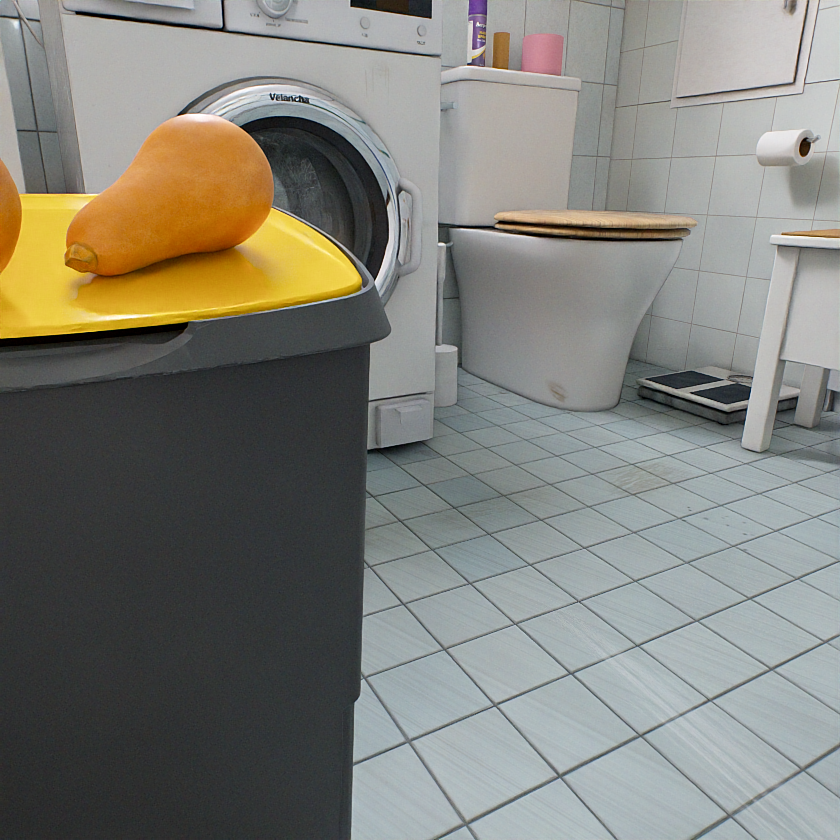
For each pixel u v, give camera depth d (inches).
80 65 36.59
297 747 14.92
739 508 45.37
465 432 58.78
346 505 13.91
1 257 10.20
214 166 12.58
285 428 12.38
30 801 12.05
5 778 11.71
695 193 73.61
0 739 11.44
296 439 12.60
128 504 11.10
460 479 49.27
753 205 67.96
